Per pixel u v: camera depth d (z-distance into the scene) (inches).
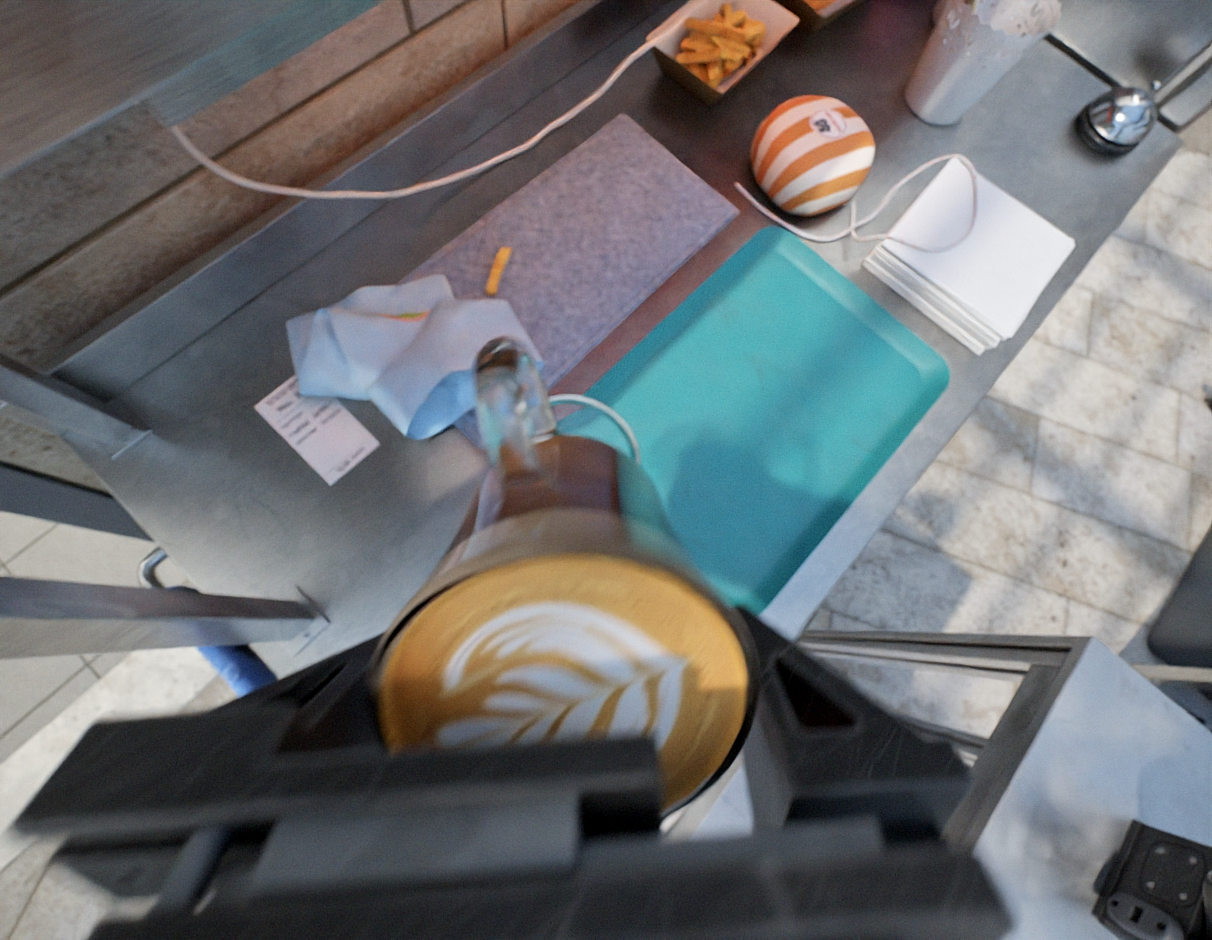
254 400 19.99
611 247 22.92
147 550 51.40
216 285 19.41
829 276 23.16
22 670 47.92
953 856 2.40
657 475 20.55
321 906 2.38
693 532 20.10
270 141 19.21
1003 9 25.71
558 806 2.76
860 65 27.22
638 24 26.56
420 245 22.29
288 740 3.16
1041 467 62.47
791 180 22.72
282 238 20.08
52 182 15.48
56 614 8.79
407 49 20.63
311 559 18.74
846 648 36.83
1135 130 25.97
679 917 2.28
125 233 17.80
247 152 18.88
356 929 2.30
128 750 3.04
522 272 22.22
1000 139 26.79
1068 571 59.44
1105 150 26.87
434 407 19.95
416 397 18.30
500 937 2.25
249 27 4.67
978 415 63.47
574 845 2.61
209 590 18.19
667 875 2.40
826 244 24.18
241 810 2.74
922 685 54.79
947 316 23.00
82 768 2.97
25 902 43.76
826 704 4.25
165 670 48.87
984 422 63.30
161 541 18.44
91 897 44.23
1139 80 27.88
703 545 20.01
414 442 20.14
